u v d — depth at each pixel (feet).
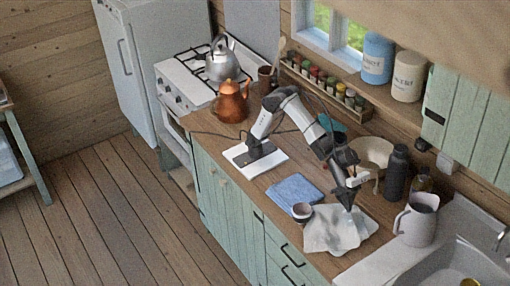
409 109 5.509
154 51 9.422
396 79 5.528
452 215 6.082
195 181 8.740
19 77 10.193
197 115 7.922
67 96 11.011
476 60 0.771
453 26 0.782
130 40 9.022
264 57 8.978
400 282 5.566
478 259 5.686
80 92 11.140
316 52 7.561
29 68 10.216
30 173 10.292
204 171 8.067
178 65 9.113
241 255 8.159
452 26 0.784
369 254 5.698
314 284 6.088
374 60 5.717
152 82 9.751
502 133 4.015
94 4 9.892
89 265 9.287
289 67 7.959
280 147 7.221
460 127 4.362
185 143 9.295
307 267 6.065
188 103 8.401
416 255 5.654
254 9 8.613
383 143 6.774
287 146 7.231
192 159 8.371
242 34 9.342
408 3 0.841
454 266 6.010
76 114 11.363
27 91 10.438
